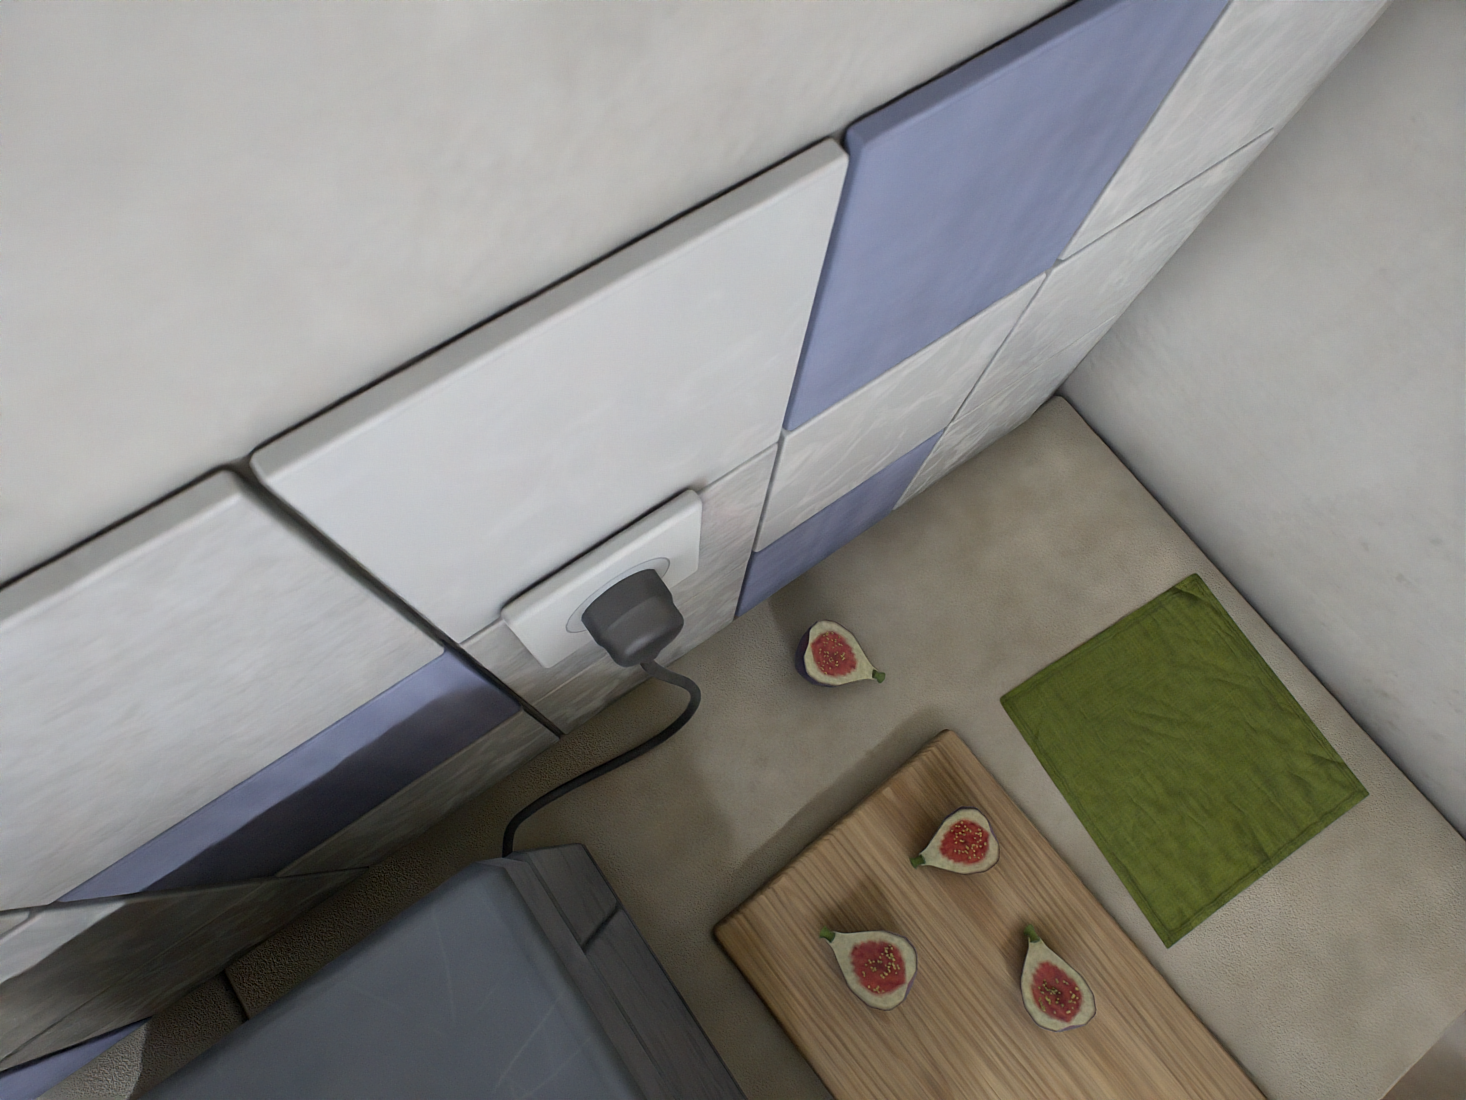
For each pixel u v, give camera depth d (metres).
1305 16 0.297
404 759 0.386
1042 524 0.662
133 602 0.166
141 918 0.338
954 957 0.547
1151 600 0.647
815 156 0.191
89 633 0.166
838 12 0.163
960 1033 0.533
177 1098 0.262
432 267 0.154
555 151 0.148
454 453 0.193
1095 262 0.400
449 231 0.149
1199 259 0.530
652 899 0.565
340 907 0.553
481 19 0.119
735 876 0.572
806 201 0.196
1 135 0.096
